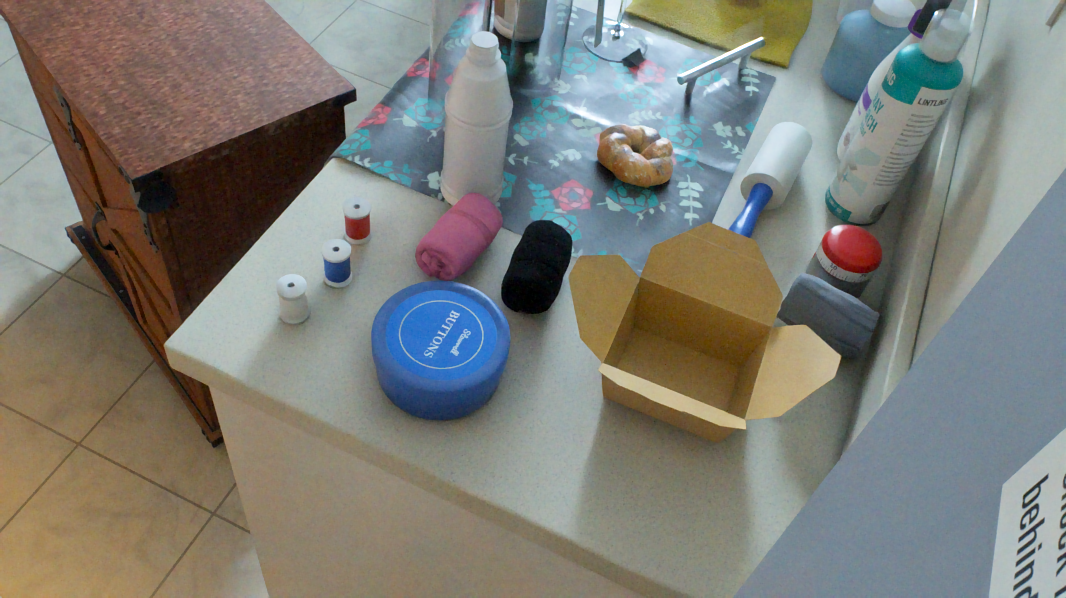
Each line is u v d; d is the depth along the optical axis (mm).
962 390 290
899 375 795
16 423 1761
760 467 828
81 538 1635
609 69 1167
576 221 995
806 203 1050
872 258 922
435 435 814
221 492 1715
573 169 1045
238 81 1309
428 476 795
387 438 808
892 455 339
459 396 788
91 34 1341
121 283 1886
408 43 2617
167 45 1343
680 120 1119
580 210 1006
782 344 827
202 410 1695
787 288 966
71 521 1652
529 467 804
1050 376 227
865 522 337
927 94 889
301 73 1334
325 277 907
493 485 790
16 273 1980
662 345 902
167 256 1325
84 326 1913
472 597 960
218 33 1372
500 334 822
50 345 1876
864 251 924
